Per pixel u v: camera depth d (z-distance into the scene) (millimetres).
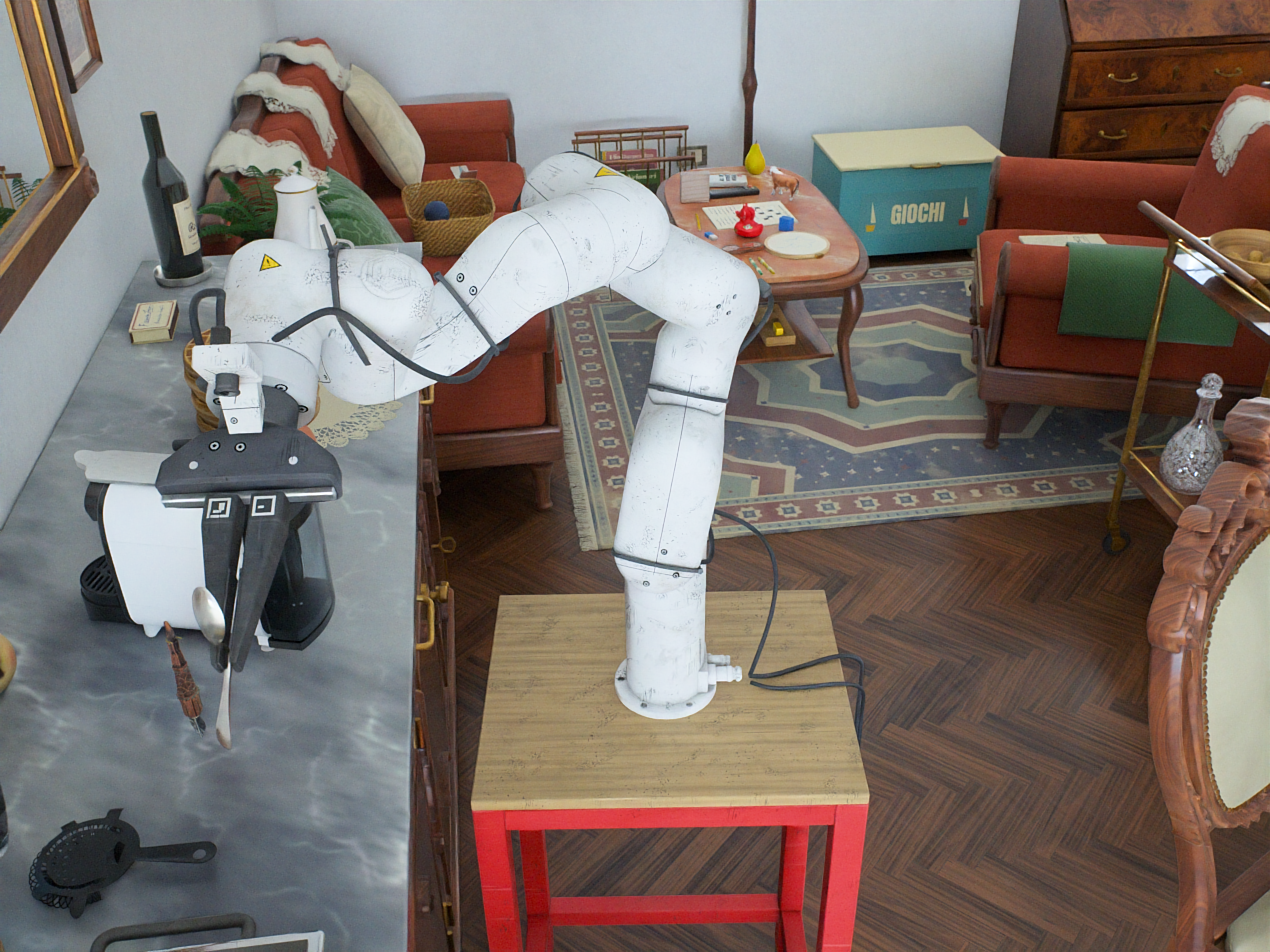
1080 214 3695
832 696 1511
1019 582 2940
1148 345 2718
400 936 1038
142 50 2477
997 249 3567
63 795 1179
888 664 2699
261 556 807
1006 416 3603
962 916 2139
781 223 3638
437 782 1898
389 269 913
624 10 4456
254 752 1224
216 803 1168
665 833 2308
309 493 838
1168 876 2202
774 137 4782
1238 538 1445
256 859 1110
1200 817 1479
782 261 3454
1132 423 2820
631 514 1269
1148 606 2854
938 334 4072
